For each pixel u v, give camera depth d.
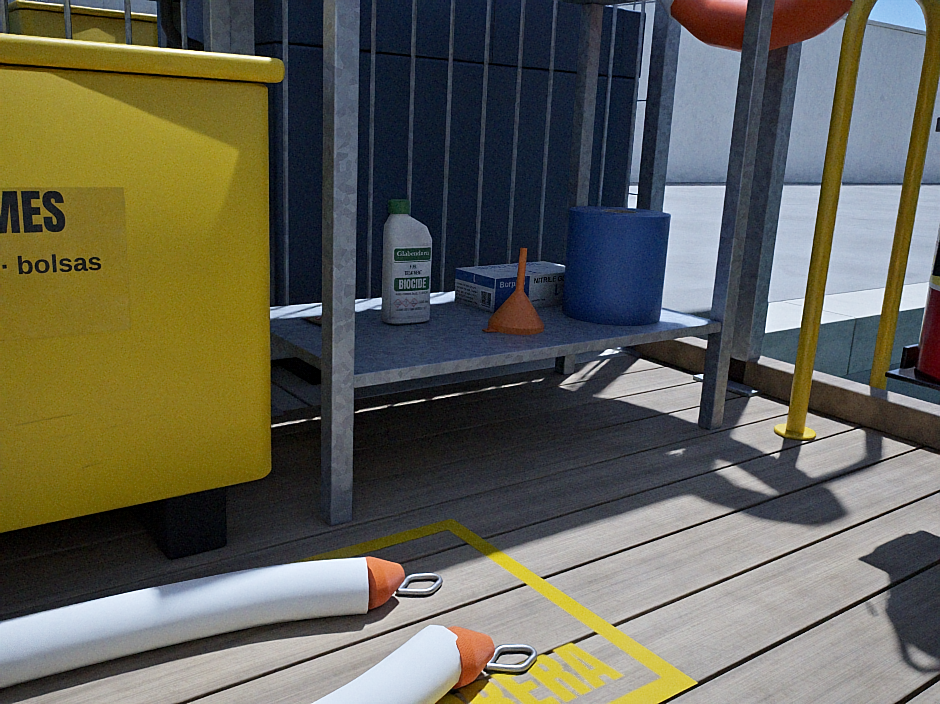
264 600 0.962
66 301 0.947
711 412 1.716
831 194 1.597
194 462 1.077
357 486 1.379
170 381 1.036
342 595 0.988
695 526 1.308
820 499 1.417
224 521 1.154
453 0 1.766
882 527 1.325
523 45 1.984
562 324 1.584
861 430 1.769
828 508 1.384
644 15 2.081
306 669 0.917
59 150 0.910
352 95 1.107
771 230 1.947
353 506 1.308
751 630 1.030
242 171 1.030
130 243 0.973
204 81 0.983
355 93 1.109
